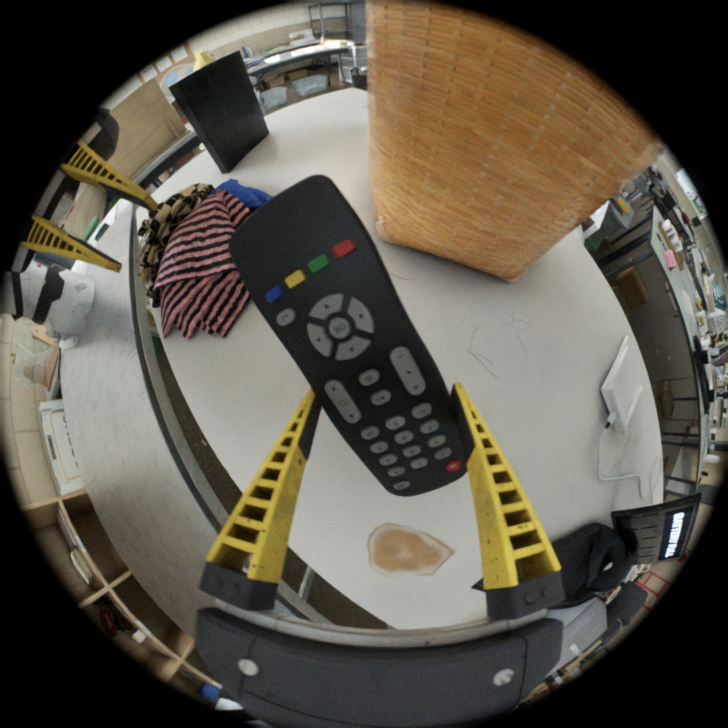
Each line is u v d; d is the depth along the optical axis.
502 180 0.094
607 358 0.225
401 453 0.126
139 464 0.208
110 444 0.210
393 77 0.060
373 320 0.100
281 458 0.095
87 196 0.872
